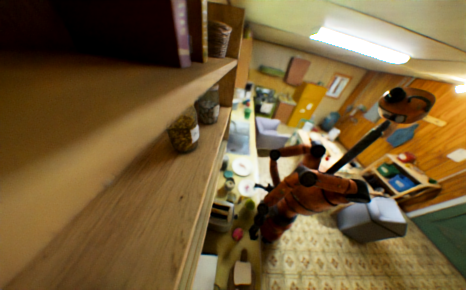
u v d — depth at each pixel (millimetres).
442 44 735
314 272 1292
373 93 3109
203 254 582
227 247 732
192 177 300
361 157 3183
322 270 1315
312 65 3390
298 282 1208
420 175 1926
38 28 124
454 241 1561
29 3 115
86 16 122
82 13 121
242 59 1716
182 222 220
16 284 127
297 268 1301
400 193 2028
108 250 169
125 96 68
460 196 1583
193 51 219
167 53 145
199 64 213
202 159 352
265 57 3350
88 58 126
